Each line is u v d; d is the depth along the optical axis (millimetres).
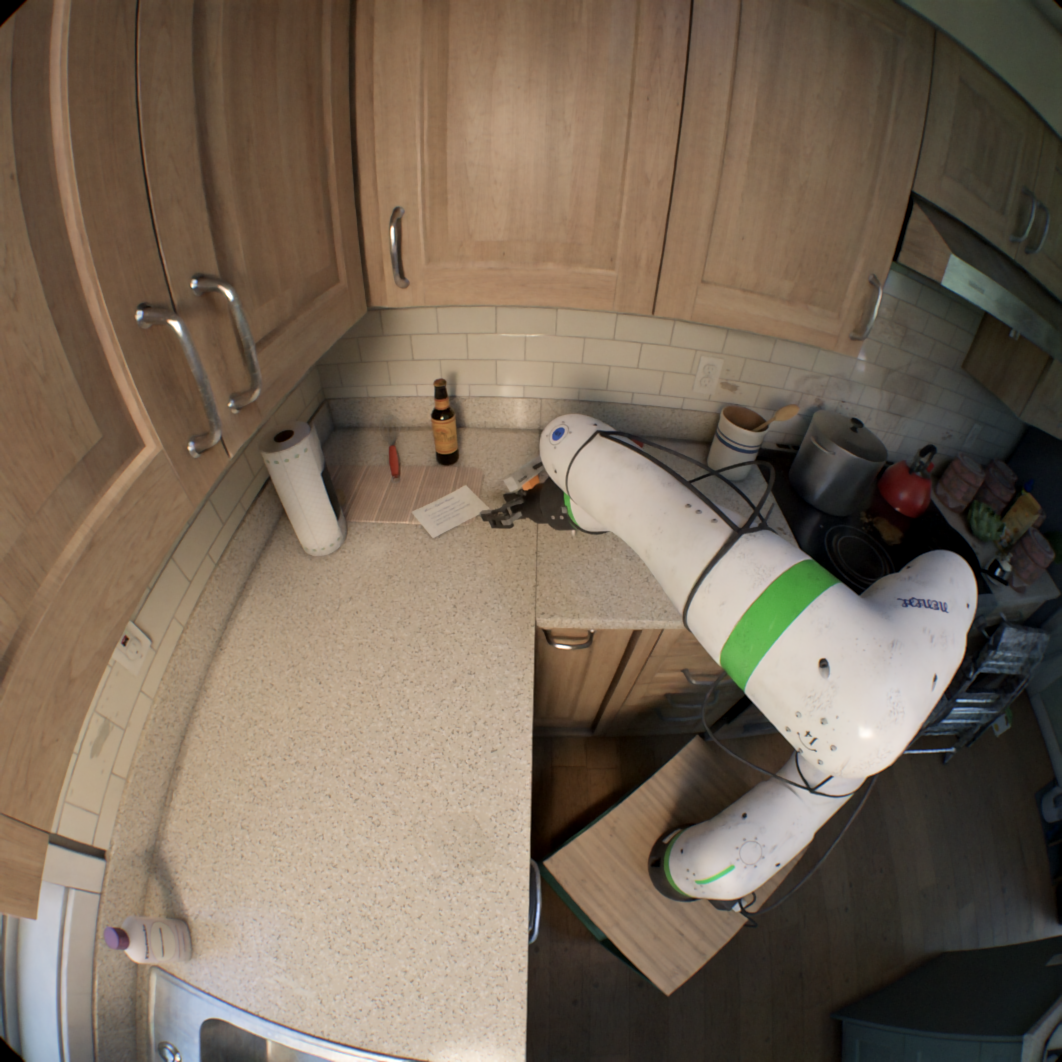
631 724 1325
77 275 140
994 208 379
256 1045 270
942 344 903
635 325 1004
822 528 997
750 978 814
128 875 318
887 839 1093
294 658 697
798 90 357
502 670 718
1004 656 985
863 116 355
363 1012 306
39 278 107
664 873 560
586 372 1107
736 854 434
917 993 476
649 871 601
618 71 388
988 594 841
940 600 256
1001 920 614
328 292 520
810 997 705
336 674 686
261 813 495
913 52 218
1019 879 715
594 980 868
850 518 1033
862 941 815
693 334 1010
